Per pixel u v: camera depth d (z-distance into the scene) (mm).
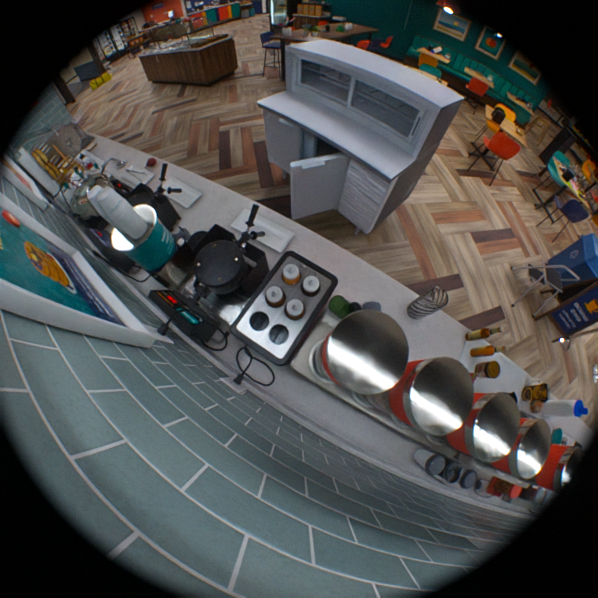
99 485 98
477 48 2670
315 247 1106
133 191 1016
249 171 2403
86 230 843
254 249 924
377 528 253
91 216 1019
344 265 1078
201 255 869
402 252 2097
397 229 2183
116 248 660
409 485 617
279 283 800
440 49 2956
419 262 2068
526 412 789
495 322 1882
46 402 119
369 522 266
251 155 2500
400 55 4021
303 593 92
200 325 754
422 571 148
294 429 655
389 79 964
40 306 185
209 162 2466
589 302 1253
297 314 724
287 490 273
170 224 1103
